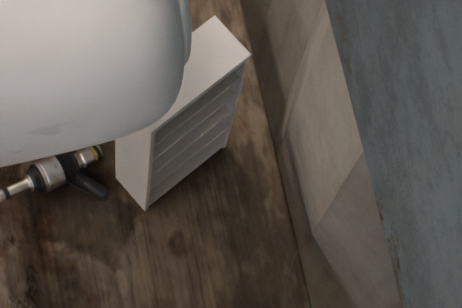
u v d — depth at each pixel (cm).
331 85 64.6
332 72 63.8
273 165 76.6
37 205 74.3
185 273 73.8
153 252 74.0
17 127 33.7
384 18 45.1
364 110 50.3
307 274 83.2
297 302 73.9
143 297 73.1
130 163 69.0
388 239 50.0
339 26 51.9
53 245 73.6
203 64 61.8
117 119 34.8
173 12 34.2
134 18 33.2
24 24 32.4
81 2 32.7
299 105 73.5
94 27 32.8
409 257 47.3
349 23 50.2
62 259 73.4
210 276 73.9
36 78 32.9
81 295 72.8
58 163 73.2
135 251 74.0
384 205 49.7
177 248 74.3
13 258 73.1
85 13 32.7
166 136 63.7
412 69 42.8
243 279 74.0
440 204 42.2
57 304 72.5
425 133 42.6
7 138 33.9
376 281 71.3
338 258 74.9
